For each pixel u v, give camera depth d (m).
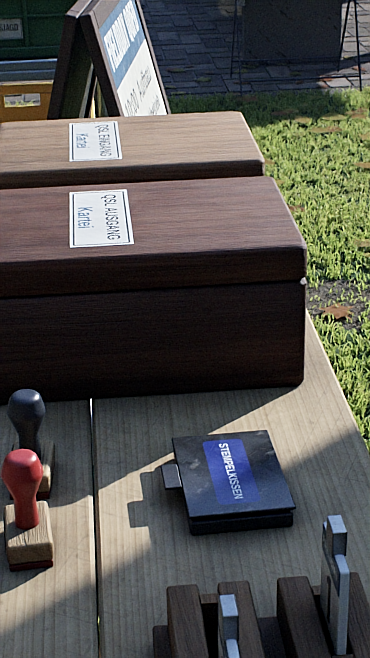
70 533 0.784
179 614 0.646
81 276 0.899
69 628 0.698
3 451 0.880
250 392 0.953
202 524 0.775
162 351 0.933
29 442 0.821
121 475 0.847
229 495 0.790
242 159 1.103
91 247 0.911
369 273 3.068
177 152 1.127
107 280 0.902
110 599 0.721
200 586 0.731
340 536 0.602
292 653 0.629
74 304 0.909
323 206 3.534
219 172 1.103
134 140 1.166
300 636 0.628
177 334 0.928
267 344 0.939
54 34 2.626
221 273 0.908
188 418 0.918
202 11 6.327
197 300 0.916
